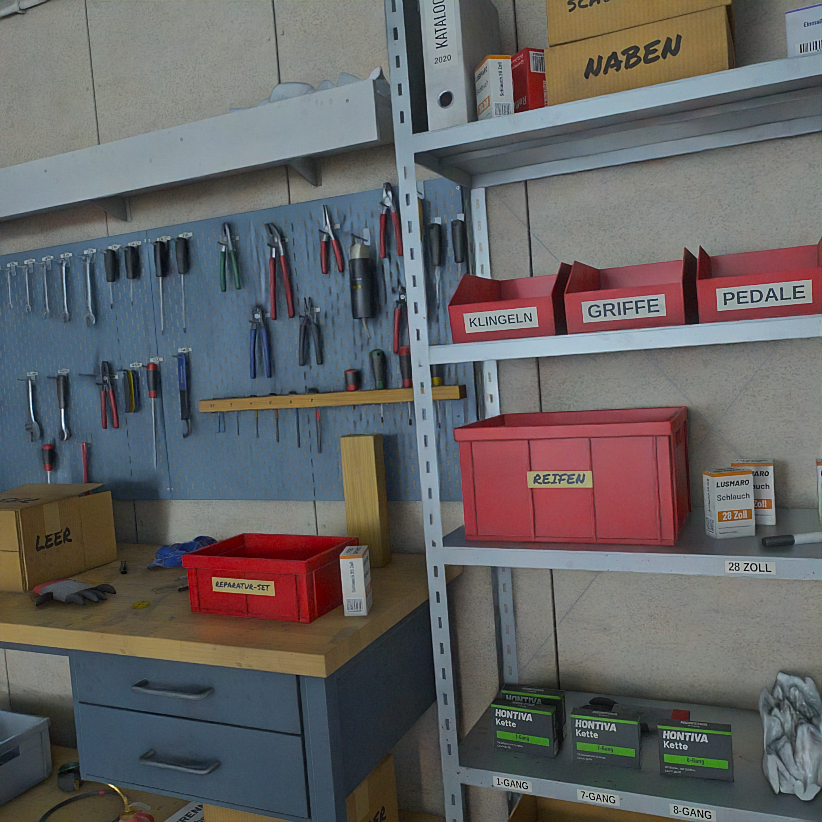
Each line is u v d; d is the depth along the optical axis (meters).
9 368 2.497
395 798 1.849
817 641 1.625
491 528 1.520
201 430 2.207
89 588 1.834
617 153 1.681
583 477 1.432
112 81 2.253
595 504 1.433
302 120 1.654
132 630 1.527
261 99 2.057
